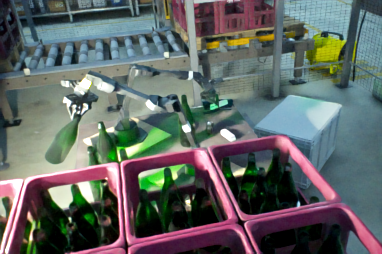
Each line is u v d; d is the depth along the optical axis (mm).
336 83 4059
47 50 4365
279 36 3498
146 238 999
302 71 4058
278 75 3715
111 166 1301
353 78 3887
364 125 3272
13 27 3878
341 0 7388
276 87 3783
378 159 2836
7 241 1026
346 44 3758
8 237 1039
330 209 1064
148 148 2002
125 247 1004
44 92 4307
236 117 2258
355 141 3064
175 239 992
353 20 3582
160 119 2292
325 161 2832
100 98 4082
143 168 1343
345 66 3844
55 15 7571
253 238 978
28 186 1244
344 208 1055
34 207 1285
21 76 3433
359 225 1007
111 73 3605
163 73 1967
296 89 3990
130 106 3870
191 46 3359
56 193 2708
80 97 1509
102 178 1326
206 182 1410
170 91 4141
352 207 2410
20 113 3871
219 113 2315
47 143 3321
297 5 7249
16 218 1097
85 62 3731
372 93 3554
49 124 3627
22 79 3454
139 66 1937
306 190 2576
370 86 3943
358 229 1016
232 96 3937
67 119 3696
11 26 3810
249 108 3677
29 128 3580
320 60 4297
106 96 4119
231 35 4181
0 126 3649
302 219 1060
